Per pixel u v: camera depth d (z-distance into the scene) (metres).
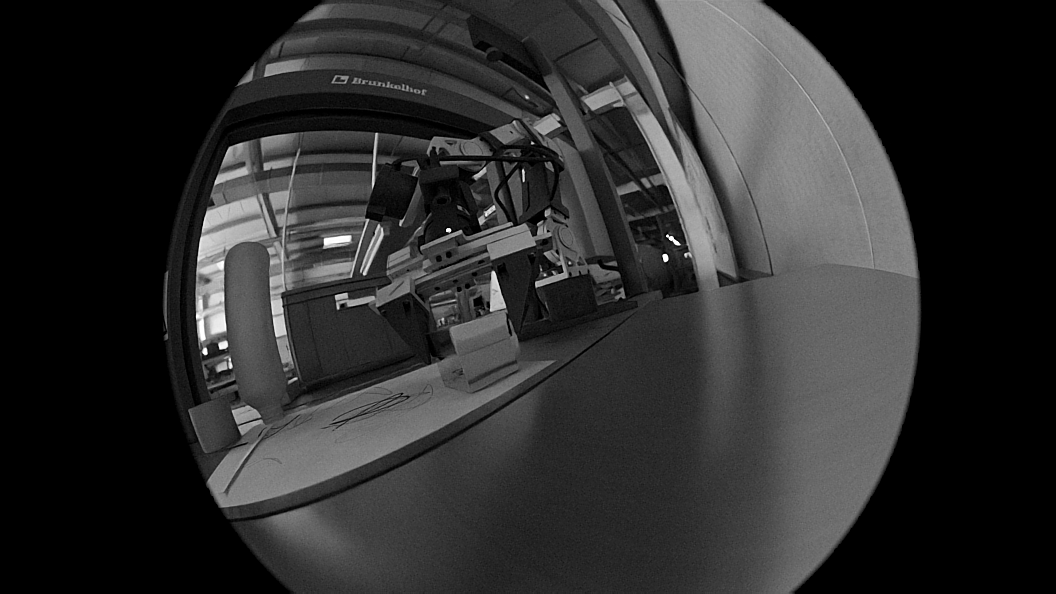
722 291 0.275
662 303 0.340
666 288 9.268
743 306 0.169
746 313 0.147
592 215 0.825
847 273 0.089
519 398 0.135
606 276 2.614
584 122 0.857
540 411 0.111
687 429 0.062
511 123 0.351
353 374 0.397
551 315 0.397
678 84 0.831
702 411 0.067
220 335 0.776
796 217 0.394
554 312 0.390
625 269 0.895
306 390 0.314
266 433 0.084
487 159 0.225
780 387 0.052
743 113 0.404
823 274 0.133
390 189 0.196
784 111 0.177
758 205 0.730
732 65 0.235
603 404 0.101
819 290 0.105
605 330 0.270
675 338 0.159
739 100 0.366
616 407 0.095
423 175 0.162
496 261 0.198
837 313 0.059
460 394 0.165
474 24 0.502
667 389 0.094
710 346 0.120
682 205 3.096
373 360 0.437
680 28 0.279
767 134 0.336
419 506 0.050
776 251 0.676
